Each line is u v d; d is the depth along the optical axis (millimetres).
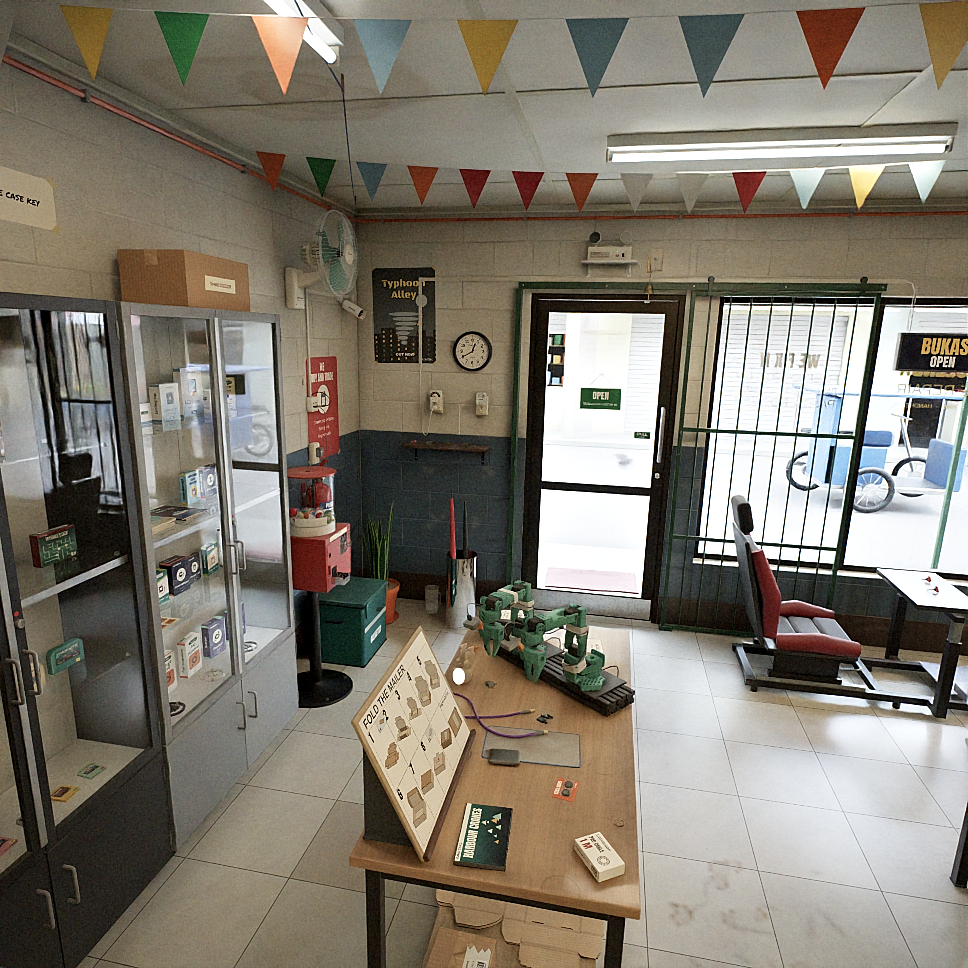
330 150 2832
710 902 2185
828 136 2394
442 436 4338
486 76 1358
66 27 1735
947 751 3035
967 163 2812
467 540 4028
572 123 2410
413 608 4501
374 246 4148
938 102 2124
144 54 1893
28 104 1851
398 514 4528
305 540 3097
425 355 4238
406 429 4378
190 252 2147
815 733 3152
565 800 1487
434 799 1408
